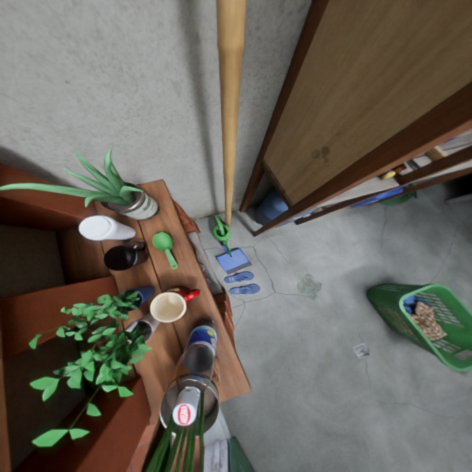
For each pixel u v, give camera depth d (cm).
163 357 38.4
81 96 25.9
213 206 102.4
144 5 18.8
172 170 52.4
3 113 25.3
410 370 97.9
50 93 24.5
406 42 16.1
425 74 15.9
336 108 25.2
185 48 23.6
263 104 36.8
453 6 13.1
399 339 102.4
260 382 96.5
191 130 38.5
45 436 16.4
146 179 53.4
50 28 18.6
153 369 37.7
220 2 15.0
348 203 71.6
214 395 29.5
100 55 21.9
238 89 22.9
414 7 14.8
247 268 115.0
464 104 14.6
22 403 27.9
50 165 37.5
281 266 115.3
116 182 31.1
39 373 31.5
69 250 45.5
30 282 36.7
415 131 18.3
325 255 117.3
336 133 26.9
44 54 20.4
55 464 22.6
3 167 29.1
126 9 18.7
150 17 19.8
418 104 17.2
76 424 28.5
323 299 109.1
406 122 18.6
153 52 23.0
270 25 23.6
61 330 22.3
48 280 40.4
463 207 127.4
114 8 18.5
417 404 93.4
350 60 20.9
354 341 102.2
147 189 50.8
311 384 96.1
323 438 89.4
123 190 29.7
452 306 87.4
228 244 119.8
